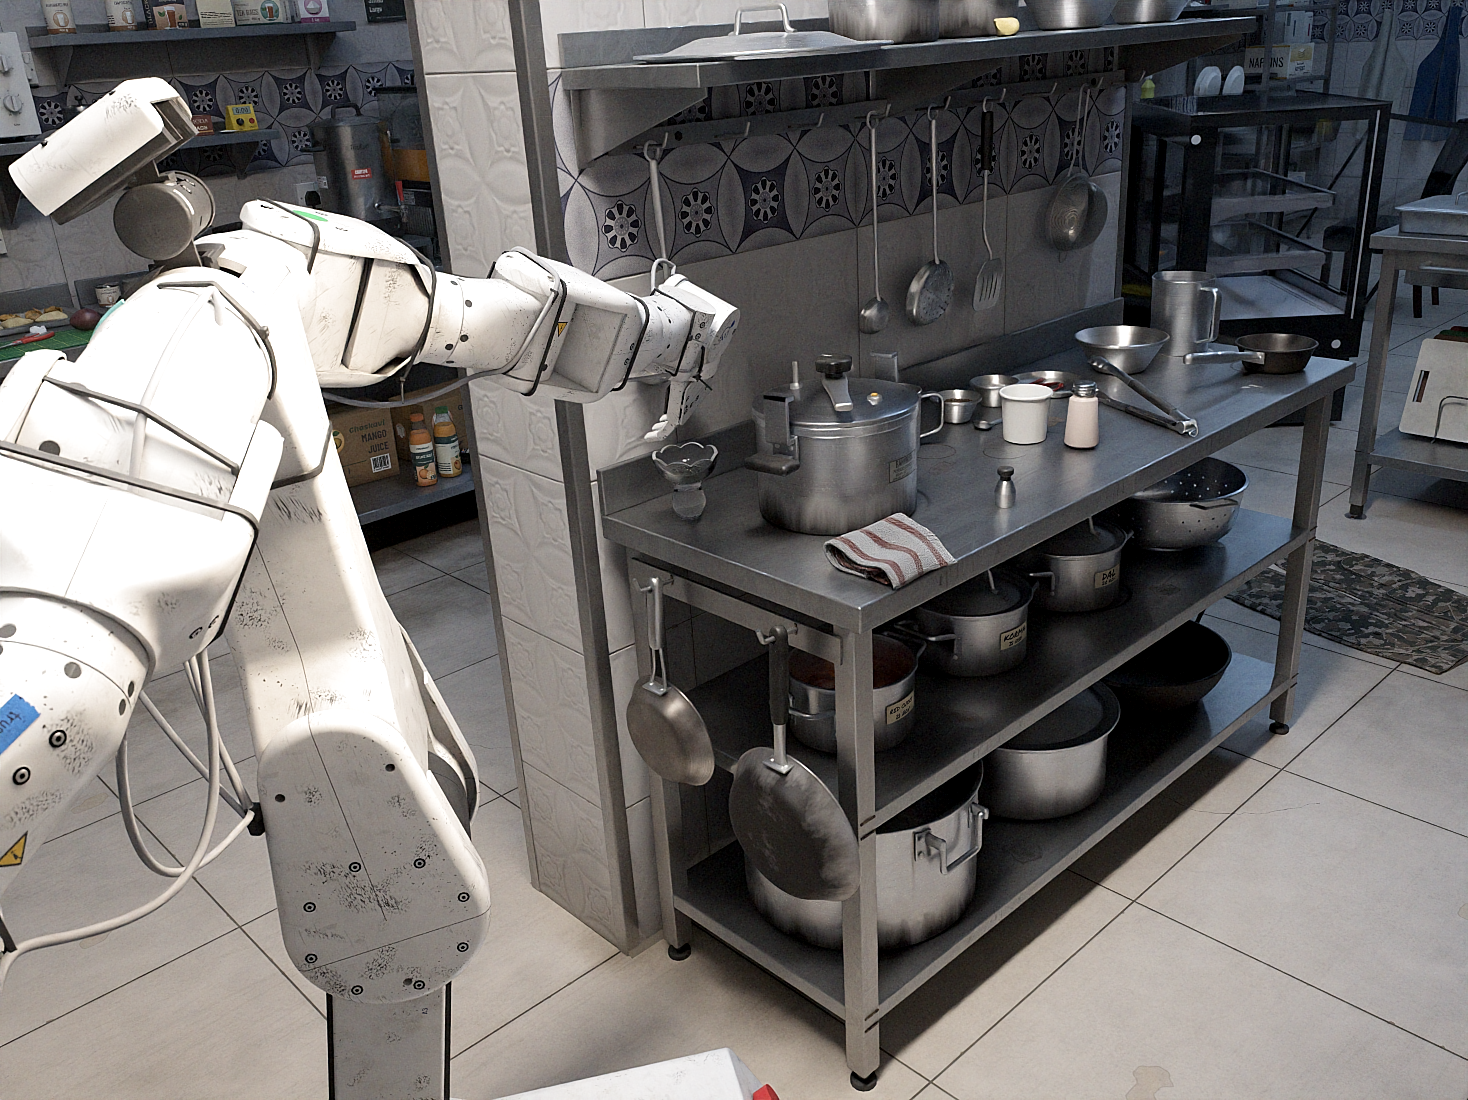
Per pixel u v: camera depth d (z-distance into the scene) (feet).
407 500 13.354
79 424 2.137
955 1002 7.007
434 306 3.794
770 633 5.594
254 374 2.481
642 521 6.351
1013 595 7.082
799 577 5.594
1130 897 7.743
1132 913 7.606
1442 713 9.487
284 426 2.774
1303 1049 6.549
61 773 1.859
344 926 3.170
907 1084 6.488
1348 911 7.510
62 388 2.155
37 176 2.555
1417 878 7.751
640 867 7.403
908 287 7.795
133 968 7.674
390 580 13.056
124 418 2.177
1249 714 8.782
